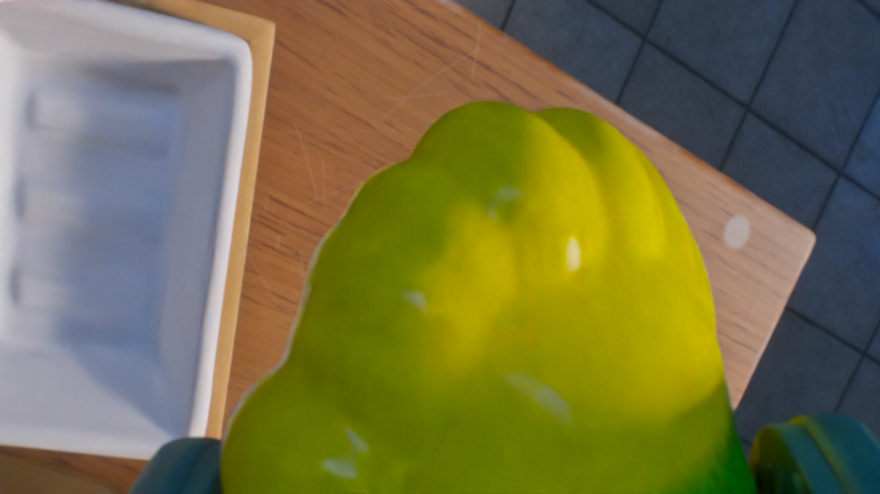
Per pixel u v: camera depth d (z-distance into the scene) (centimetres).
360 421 7.3
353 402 7.3
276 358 30.2
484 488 7.5
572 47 113.6
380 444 7.4
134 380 26.0
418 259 7.5
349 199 29.5
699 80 119.0
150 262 26.1
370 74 28.7
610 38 114.6
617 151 9.0
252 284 29.4
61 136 24.6
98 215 25.2
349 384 7.4
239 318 29.6
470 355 7.5
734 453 8.8
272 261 29.4
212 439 9.8
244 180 24.8
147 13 22.2
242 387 30.2
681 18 116.3
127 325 26.4
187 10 23.4
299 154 28.7
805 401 136.5
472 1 109.1
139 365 26.4
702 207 32.8
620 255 8.6
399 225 7.7
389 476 7.4
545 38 112.5
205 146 24.3
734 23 118.3
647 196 9.0
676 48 117.1
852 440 8.5
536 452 7.5
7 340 25.5
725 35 118.4
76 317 26.0
